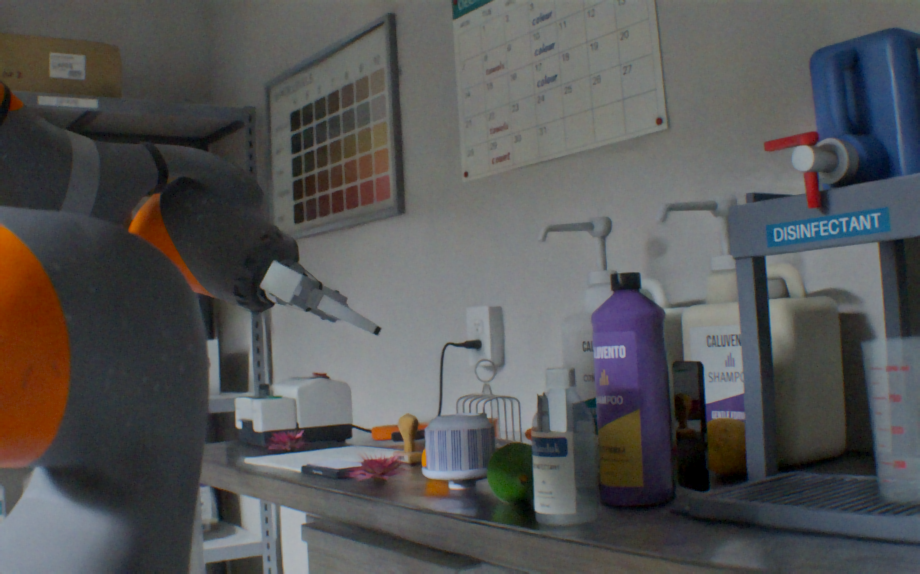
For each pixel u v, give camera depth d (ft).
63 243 1.963
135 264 2.057
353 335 8.193
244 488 5.051
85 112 9.221
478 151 6.761
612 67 5.676
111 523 1.970
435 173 7.214
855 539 2.567
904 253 4.120
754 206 3.422
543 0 6.195
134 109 9.013
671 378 4.681
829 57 3.315
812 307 4.044
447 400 7.050
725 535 2.800
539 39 6.228
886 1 4.184
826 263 4.468
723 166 5.001
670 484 3.410
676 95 5.275
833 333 4.096
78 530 1.956
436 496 3.899
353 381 8.185
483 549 3.338
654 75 5.397
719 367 4.235
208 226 3.692
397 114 7.596
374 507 3.950
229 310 10.418
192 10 10.953
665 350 3.482
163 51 10.717
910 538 2.422
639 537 2.881
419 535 3.672
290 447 5.715
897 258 3.987
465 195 6.901
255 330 9.406
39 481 2.148
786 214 3.305
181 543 2.069
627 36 5.572
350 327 8.236
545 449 3.173
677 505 3.347
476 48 6.790
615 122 5.655
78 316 1.891
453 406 6.987
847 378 4.353
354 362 8.174
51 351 1.844
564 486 3.134
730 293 4.364
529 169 6.321
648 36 5.434
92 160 3.366
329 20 8.622
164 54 10.720
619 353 3.431
